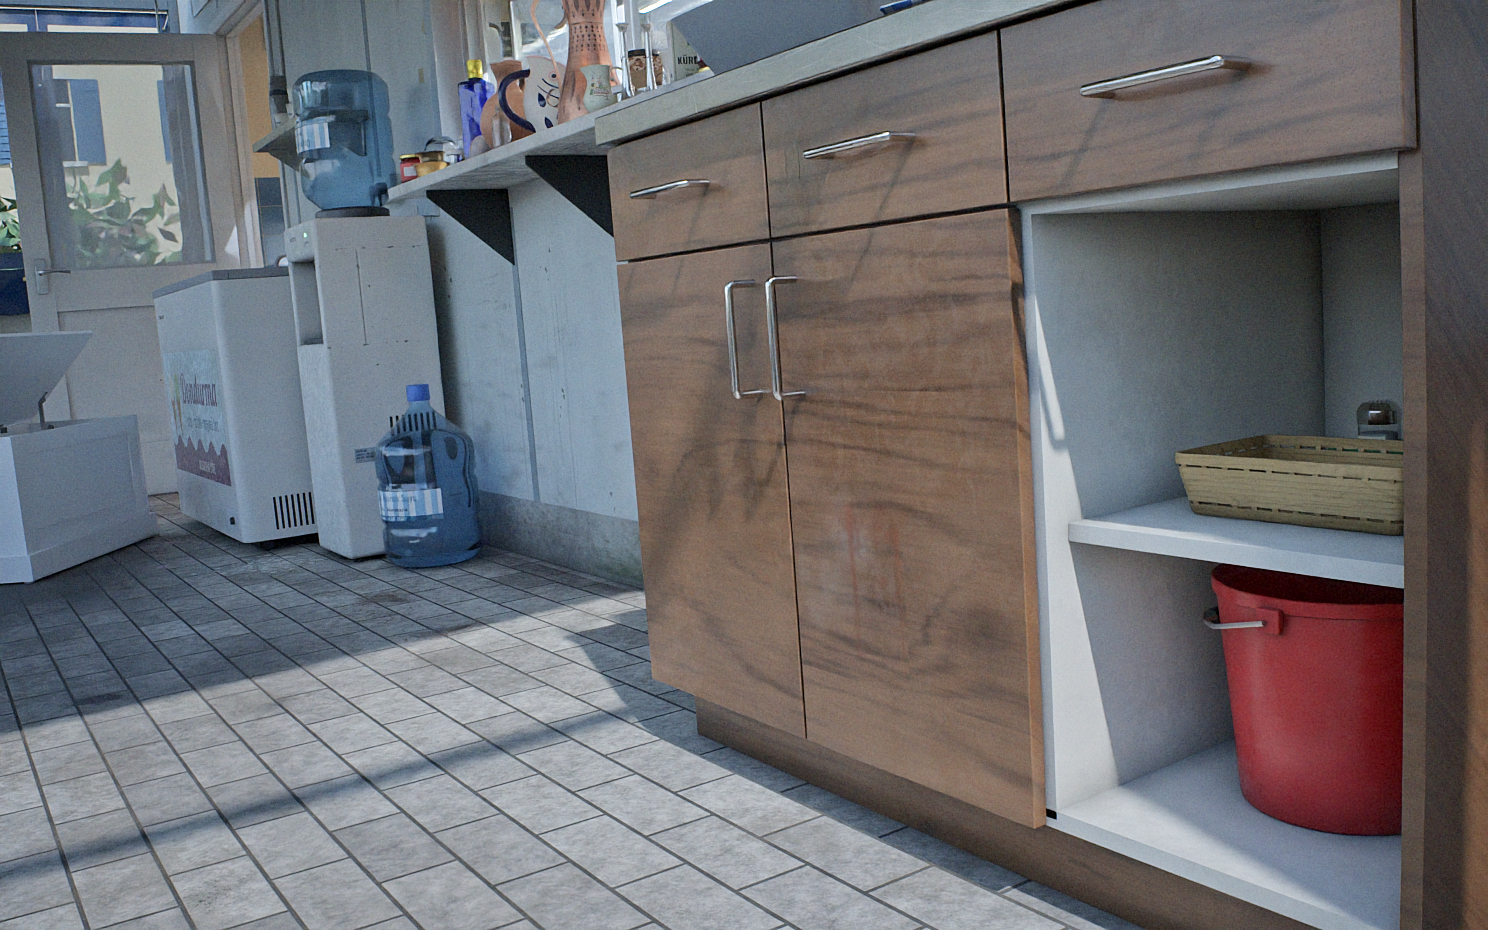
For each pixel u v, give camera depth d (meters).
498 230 3.277
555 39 7.416
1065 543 1.220
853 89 1.313
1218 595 1.194
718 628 1.687
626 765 1.805
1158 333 1.276
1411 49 0.845
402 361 3.615
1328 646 1.096
